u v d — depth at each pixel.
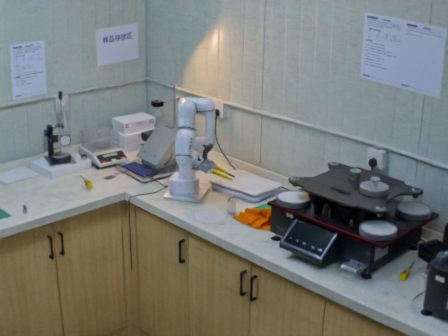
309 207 3.018
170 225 3.439
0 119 3.748
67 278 3.529
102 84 4.170
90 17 3.981
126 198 3.618
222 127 3.996
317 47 3.374
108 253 3.680
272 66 3.614
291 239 2.930
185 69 4.112
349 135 3.341
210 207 3.452
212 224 3.269
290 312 2.964
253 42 3.671
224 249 3.183
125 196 3.621
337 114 3.383
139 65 4.326
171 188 3.551
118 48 4.178
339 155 3.434
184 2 3.985
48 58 3.860
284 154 3.698
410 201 3.027
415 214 2.897
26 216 3.292
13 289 3.309
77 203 3.456
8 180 3.689
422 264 2.923
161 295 3.644
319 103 3.448
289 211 2.987
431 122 3.013
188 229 3.298
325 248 2.829
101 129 4.254
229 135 3.971
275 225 3.095
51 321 3.523
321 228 2.893
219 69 3.904
